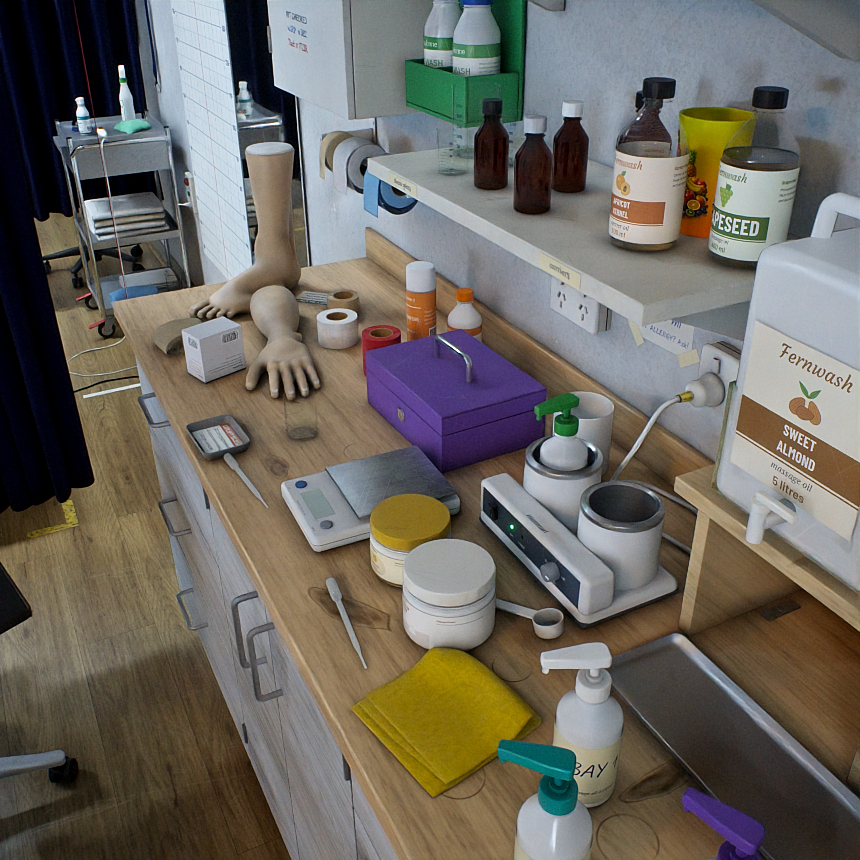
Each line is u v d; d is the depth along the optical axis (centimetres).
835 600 76.1
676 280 88.3
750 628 103.4
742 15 99.7
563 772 66.4
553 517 110.0
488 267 165.2
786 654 99.7
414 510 111.5
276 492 128.6
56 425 205.0
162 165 370.4
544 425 138.0
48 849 179.4
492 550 116.5
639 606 105.1
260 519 123.0
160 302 190.7
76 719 208.7
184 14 318.6
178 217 382.6
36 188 389.3
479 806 83.4
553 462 111.9
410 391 134.7
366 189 168.5
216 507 128.6
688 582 99.9
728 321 98.1
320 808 125.8
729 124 92.5
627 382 135.3
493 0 141.1
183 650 228.0
